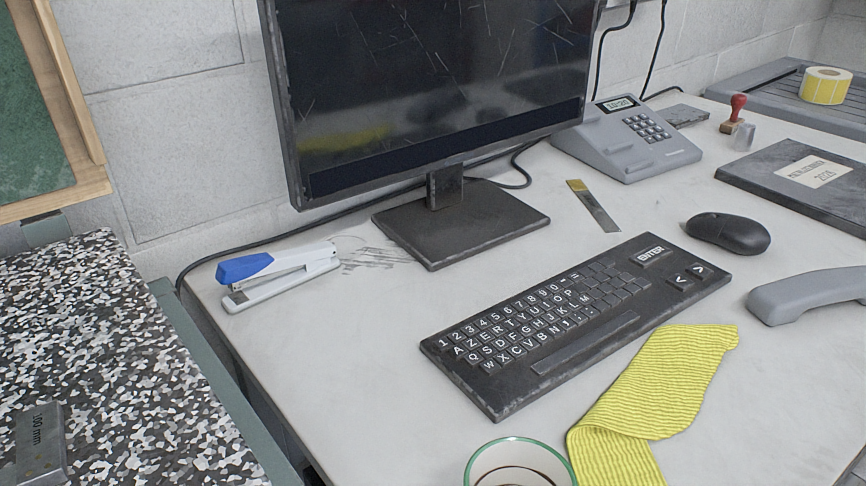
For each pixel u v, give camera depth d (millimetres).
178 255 815
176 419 411
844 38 1772
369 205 958
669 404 600
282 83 654
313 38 650
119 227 750
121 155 715
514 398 598
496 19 776
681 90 1383
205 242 832
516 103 863
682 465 545
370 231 897
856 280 712
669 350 662
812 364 648
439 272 805
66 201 602
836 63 1811
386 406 611
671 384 623
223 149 791
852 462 546
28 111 556
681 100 1338
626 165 1011
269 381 644
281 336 704
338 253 849
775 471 538
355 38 677
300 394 627
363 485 535
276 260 753
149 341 479
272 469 504
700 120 1228
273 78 657
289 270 777
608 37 1187
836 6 1758
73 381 444
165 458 385
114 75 673
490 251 845
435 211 916
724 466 544
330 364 663
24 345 478
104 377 446
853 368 642
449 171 892
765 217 908
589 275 761
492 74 814
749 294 719
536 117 898
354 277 800
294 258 770
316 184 735
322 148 717
